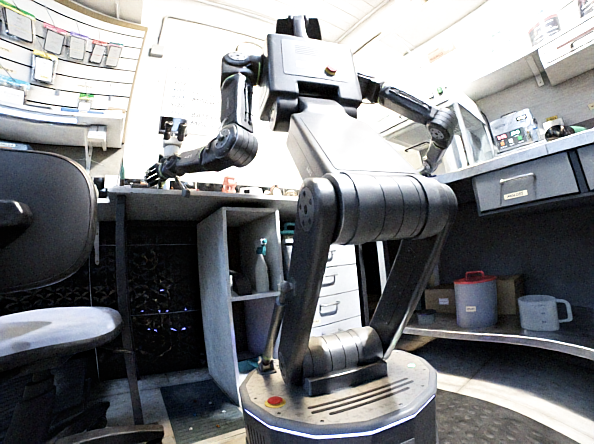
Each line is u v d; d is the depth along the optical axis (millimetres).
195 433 725
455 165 1143
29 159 436
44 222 426
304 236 442
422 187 448
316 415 468
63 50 1196
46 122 931
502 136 1114
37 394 506
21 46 1112
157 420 789
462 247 1516
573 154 631
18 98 1046
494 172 832
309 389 560
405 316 588
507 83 1182
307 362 595
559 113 1039
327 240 410
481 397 755
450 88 1092
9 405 776
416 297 562
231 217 1221
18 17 1110
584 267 971
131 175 1363
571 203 763
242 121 645
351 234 410
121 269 801
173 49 1603
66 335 447
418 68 1739
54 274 422
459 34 1431
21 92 1055
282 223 1774
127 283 1214
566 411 660
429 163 1055
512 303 1005
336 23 2217
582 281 975
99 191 1246
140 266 1310
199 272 1360
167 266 1389
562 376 804
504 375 858
